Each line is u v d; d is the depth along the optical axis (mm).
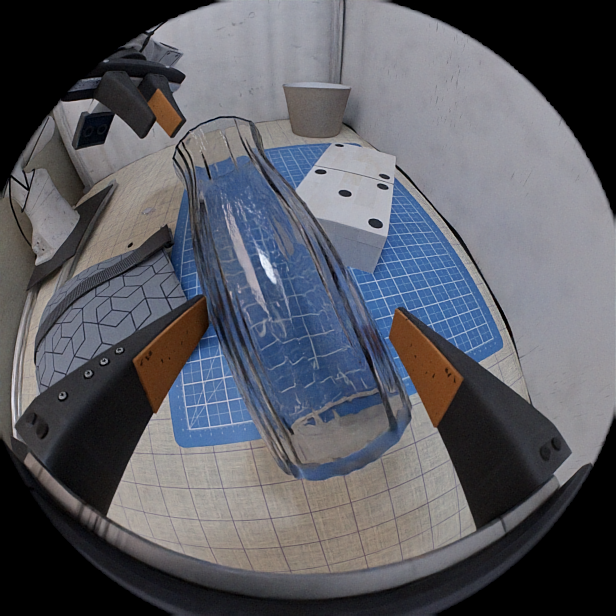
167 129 101
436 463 192
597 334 85
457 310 274
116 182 494
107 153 462
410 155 393
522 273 219
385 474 192
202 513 167
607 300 66
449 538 137
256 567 135
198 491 180
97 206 371
